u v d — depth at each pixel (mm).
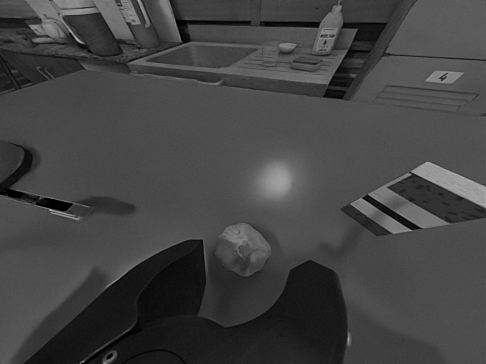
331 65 644
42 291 165
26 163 279
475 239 183
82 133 344
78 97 460
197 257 119
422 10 394
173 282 95
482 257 172
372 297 153
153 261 93
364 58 863
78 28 731
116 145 314
